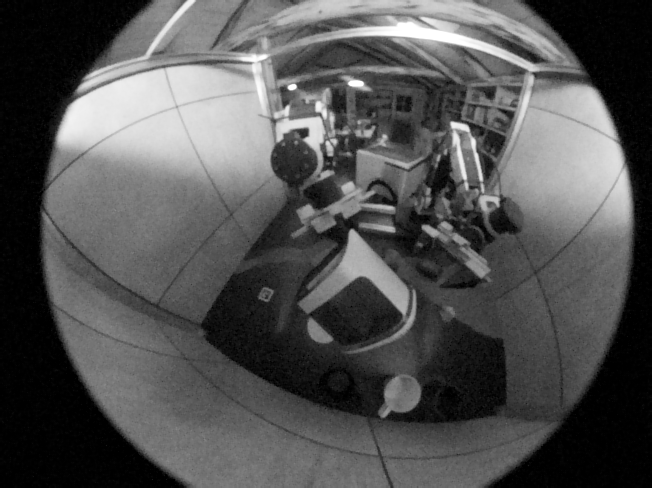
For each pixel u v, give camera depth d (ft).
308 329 1.416
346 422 0.675
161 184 0.893
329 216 0.972
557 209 0.649
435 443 0.371
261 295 1.695
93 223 0.364
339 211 0.949
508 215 0.638
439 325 1.303
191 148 1.087
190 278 1.291
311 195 0.945
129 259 0.670
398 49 6.356
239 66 1.176
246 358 1.179
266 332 1.388
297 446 0.332
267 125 1.997
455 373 0.936
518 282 1.050
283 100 16.422
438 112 8.615
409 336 1.281
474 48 0.659
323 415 0.723
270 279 1.853
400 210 2.472
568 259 0.503
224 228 1.719
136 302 0.657
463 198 1.027
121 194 0.565
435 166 1.477
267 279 1.853
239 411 0.443
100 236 0.425
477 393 0.731
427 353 1.134
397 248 2.073
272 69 2.557
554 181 0.659
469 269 0.739
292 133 0.562
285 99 16.287
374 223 2.459
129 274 0.662
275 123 0.668
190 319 1.252
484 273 0.675
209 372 0.672
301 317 1.508
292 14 1.434
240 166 1.778
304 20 1.585
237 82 1.269
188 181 1.153
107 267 0.475
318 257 2.062
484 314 1.262
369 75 12.376
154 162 0.780
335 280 0.716
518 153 1.105
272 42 6.552
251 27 1.619
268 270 1.950
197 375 0.547
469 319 1.271
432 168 1.523
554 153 0.602
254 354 1.216
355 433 0.538
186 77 0.720
